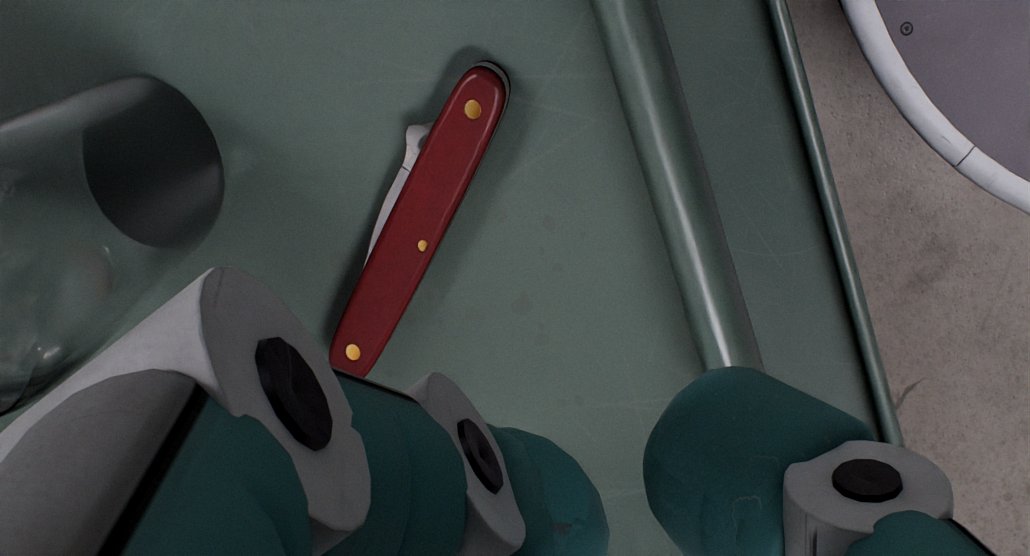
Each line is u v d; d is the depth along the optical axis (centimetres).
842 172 111.4
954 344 114.4
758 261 94.5
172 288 38.3
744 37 89.2
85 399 5.5
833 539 9.3
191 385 5.7
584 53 33.0
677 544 11.2
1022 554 119.9
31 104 37.2
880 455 10.1
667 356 35.3
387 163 35.3
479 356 36.7
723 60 90.0
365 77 34.6
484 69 32.6
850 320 94.3
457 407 9.2
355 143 35.3
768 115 90.6
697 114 91.8
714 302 31.2
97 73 36.4
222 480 5.3
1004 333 113.0
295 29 34.5
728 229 94.2
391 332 35.9
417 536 7.7
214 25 35.0
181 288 38.2
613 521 37.6
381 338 35.8
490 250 35.5
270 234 36.9
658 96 29.9
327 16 34.2
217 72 35.5
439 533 8.0
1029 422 115.3
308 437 6.2
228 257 37.5
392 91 34.5
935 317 113.9
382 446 7.3
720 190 93.3
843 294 93.8
